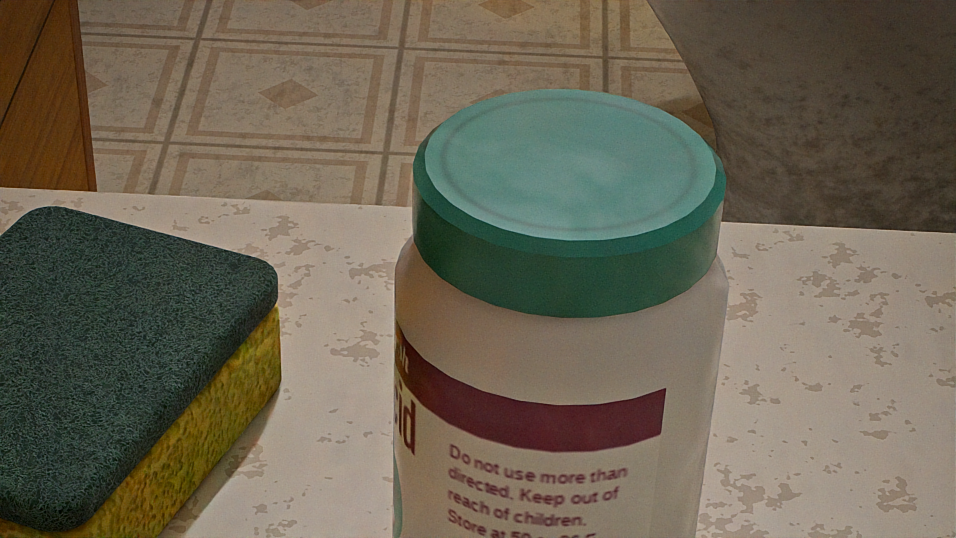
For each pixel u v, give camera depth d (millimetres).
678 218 340
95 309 443
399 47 2307
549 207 341
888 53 1671
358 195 2071
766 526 443
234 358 446
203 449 442
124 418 414
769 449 463
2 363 427
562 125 362
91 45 2295
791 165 1820
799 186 1835
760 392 479
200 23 2340
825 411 474
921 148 1776
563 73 2270
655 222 339
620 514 369
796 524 443
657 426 360
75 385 422
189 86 2230
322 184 2085
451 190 345
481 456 362
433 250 349
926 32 1644
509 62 2286
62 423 413
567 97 369
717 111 1827
